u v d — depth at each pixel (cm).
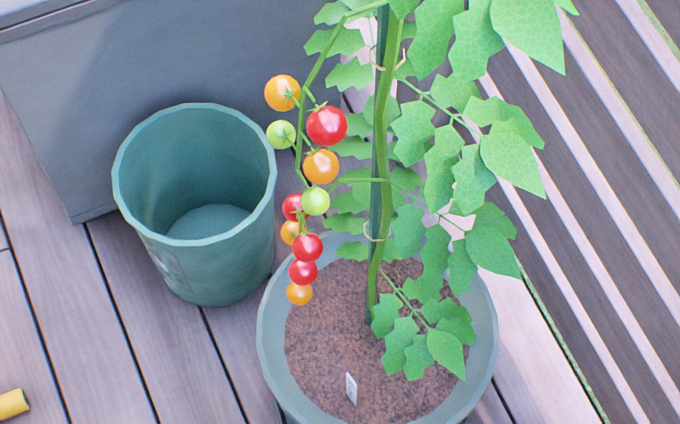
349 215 130.7
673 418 126.6
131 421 159.5
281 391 133.3
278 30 150.1
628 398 139.7
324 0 148.6
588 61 114.9
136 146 150.6
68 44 134.2
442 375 137.1
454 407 133.1
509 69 133.8
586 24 109.5
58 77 138.9
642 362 129.1
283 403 132.8
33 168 178.5
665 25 95.2
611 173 117.2
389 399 135.5
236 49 149.8
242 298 166.6
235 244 146.7
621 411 142.1
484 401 160.6
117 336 165.4
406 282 119.5
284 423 157.5
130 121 154.0
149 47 141.4
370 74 93.4
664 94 99.9
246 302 167.8
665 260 112.8
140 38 139.0
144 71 145.4
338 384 136.4
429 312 117.7
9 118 182.9
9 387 161.9
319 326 140.0
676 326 116.4
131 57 141.6
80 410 160.3
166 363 163.4
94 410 160.3
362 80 93.4
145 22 136.7
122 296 168.3
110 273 170.1
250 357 163.8
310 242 104.2
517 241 155.9
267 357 135.4
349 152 113.6
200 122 154.1
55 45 133.3
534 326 165.8
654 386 128.4
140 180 156.3
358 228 129.3
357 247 129.2
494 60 137.4
